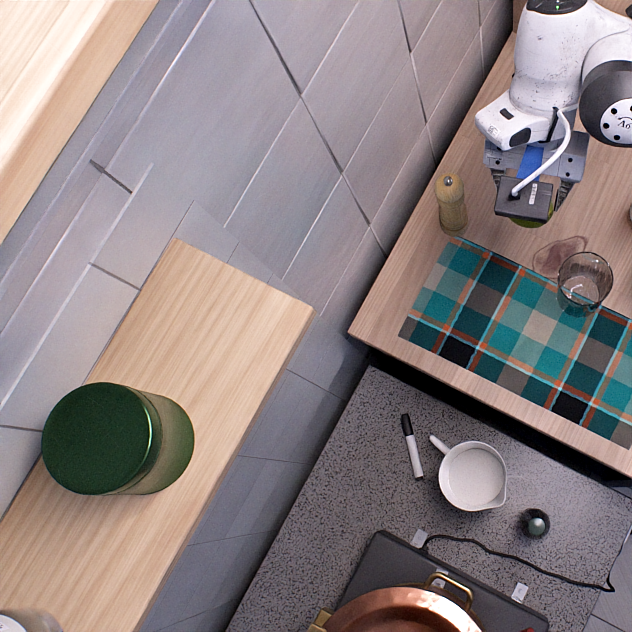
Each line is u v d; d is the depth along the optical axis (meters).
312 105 1.040
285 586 1.740
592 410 1.548
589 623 2.298
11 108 0.242
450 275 1.607
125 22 0.260
